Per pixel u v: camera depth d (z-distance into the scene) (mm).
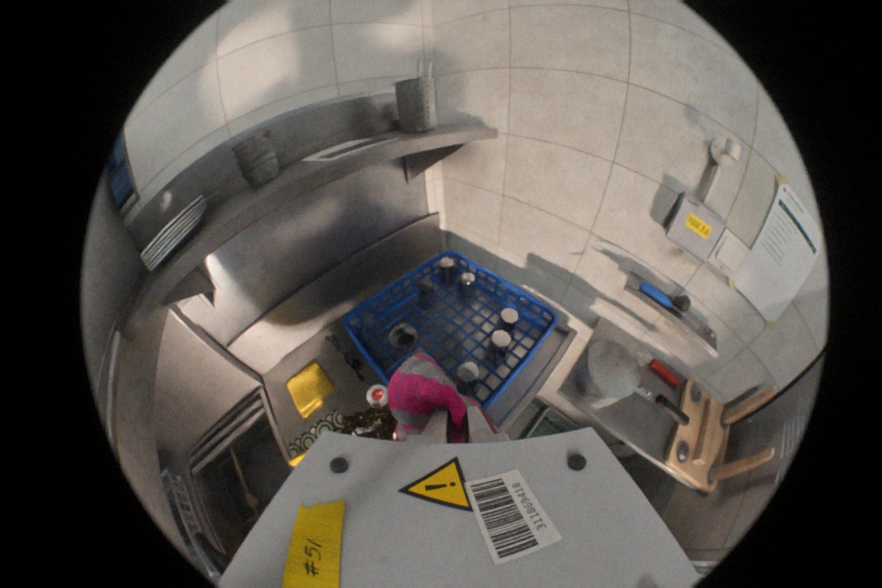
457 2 235
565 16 160
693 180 231
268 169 269
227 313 433
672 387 420
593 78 253
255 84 194
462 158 670
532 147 482
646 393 366
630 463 746
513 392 577
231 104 182
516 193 614
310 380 589
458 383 538
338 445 60
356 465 52
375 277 812
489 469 54
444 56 420
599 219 470
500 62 354
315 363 626
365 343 690
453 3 242
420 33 344
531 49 281
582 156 405
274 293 544
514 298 736
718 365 316
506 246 778
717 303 288
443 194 851
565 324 695
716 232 214
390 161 608
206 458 316
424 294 719
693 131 169
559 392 479
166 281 127
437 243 968
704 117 127
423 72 461
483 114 506
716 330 307
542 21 201
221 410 444
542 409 1279
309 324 681
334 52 265
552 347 665
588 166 410
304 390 565
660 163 274
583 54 221
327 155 319
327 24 183
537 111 402
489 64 374
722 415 278
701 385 382
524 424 1230
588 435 61
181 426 280
